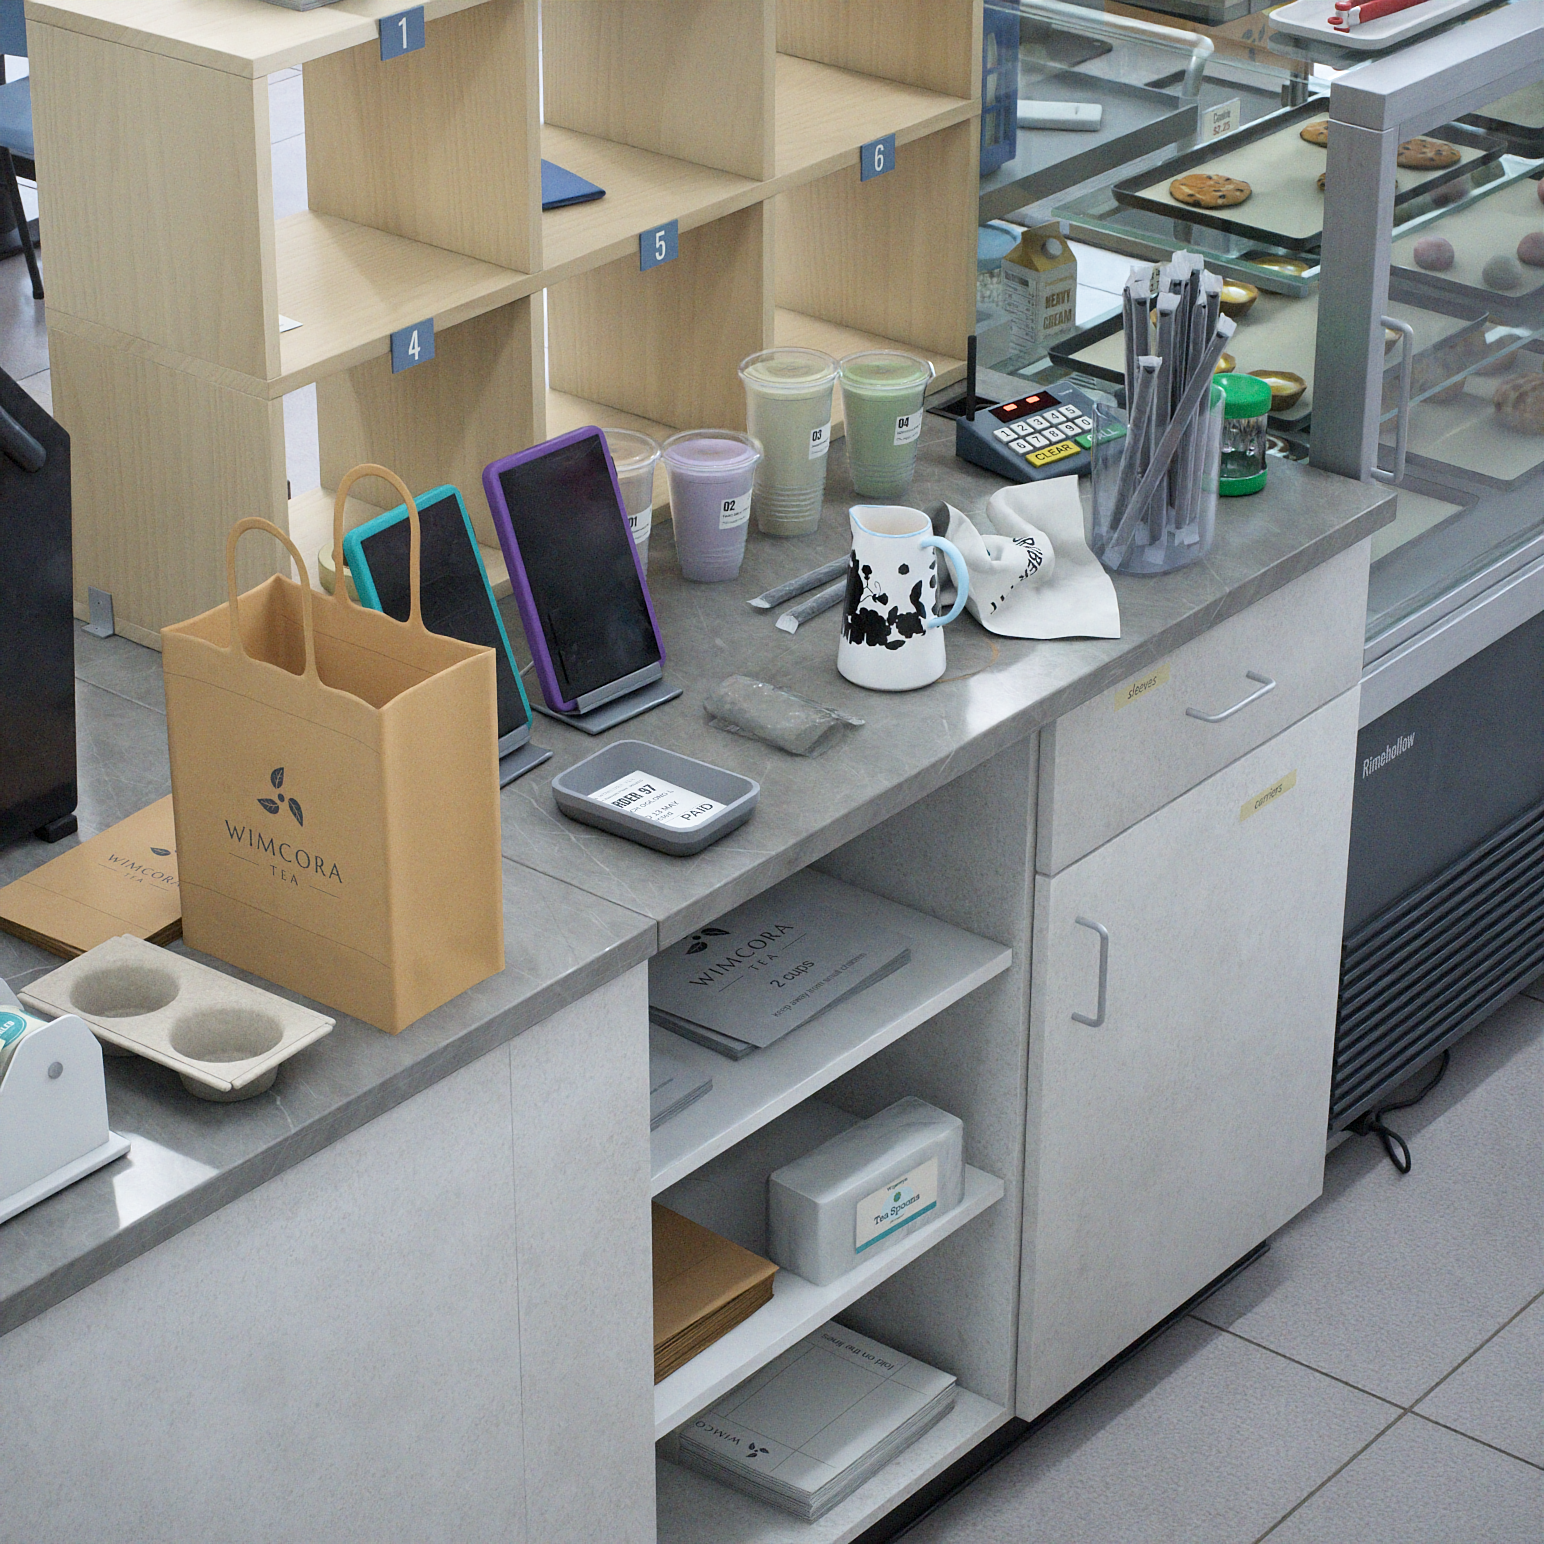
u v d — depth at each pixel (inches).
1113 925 151.17
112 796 134.51
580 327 161.92
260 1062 116.53
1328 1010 167.07
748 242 154.54
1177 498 150.87
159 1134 116.18
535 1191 127.15
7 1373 110.45
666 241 149.25
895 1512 157.02
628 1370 134.10
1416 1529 157.95
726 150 153.60
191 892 124.71
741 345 156.66
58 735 130.69
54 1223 112.07
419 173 145.92
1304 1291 172.48
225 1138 116.02
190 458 139.26
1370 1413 164.74
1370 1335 169.60
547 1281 129.06
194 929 125.29
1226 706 153.02
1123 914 151.52
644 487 143.97
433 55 143.36
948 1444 155.24
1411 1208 178.10
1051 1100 151.39
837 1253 146.65
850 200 167.74
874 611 140.38
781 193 170.03
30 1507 112.76
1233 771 154.90
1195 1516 158.77
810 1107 157.44
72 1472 113.75
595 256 146.57
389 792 117.77
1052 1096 151.36
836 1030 143.31
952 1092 153.13
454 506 135.34
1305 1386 166.42
